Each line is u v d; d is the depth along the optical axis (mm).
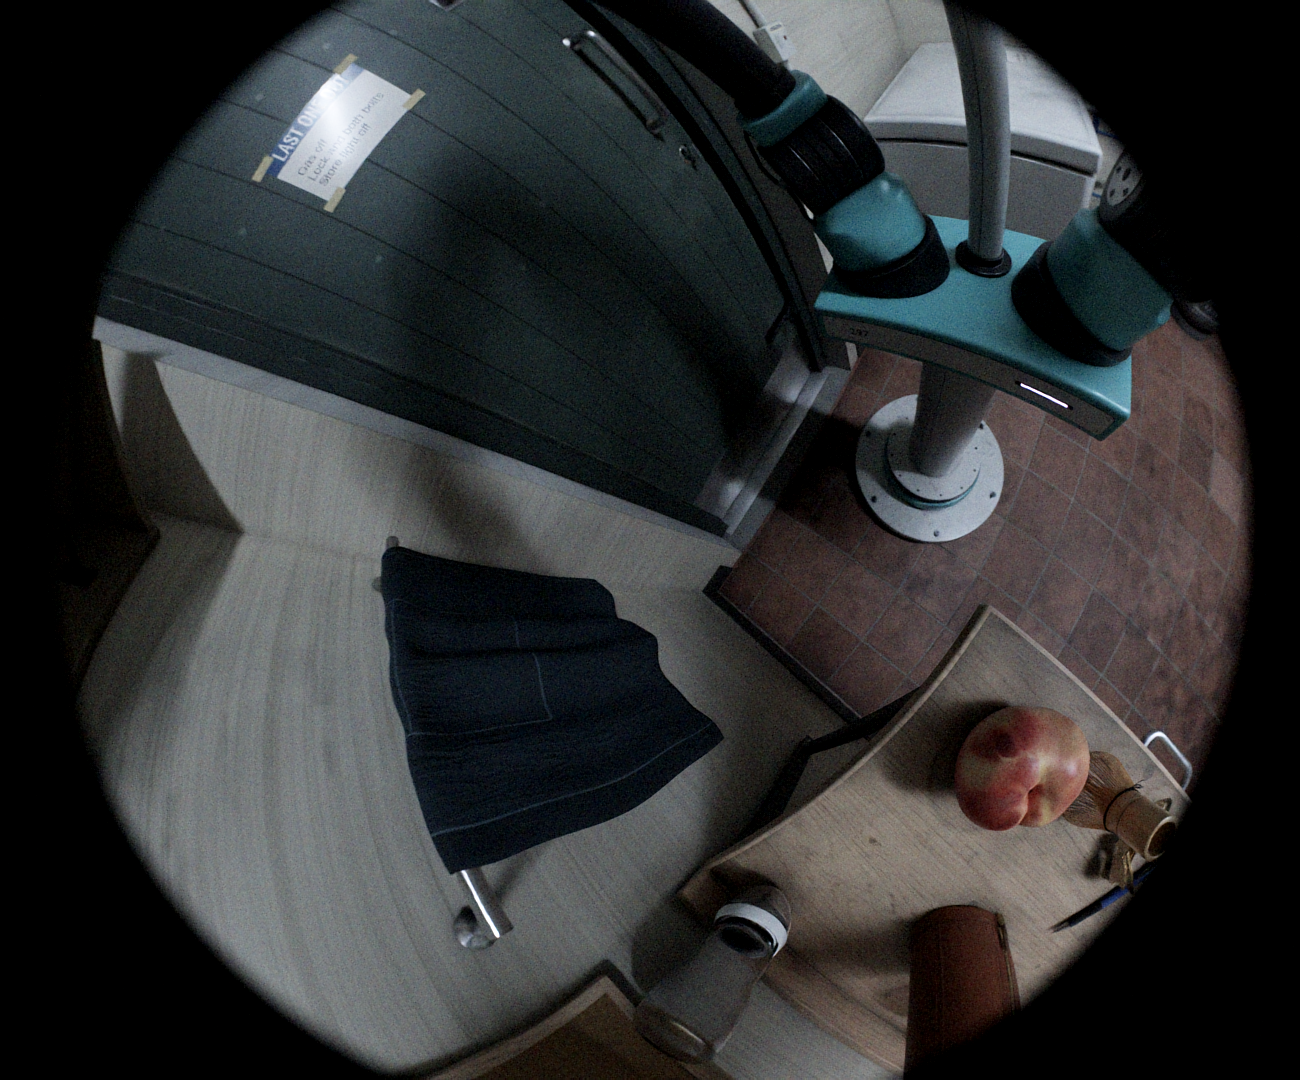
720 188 516
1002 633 145
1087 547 440
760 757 484
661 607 879
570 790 208
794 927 155
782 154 208
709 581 1194
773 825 216
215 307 136
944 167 281
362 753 182
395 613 254
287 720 149
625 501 851
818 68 238
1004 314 208
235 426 183
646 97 279
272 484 247
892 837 147
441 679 227
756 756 483
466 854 121
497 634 325
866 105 344
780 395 1117
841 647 946
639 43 190
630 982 105
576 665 343
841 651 942
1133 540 307
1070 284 103
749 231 632
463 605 336
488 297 430
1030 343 188
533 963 100
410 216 275
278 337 226
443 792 151
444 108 181
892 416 918
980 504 693
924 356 325
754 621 1169
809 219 301
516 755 215
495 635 323
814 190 233
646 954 135
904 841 140
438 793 148
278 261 181
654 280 590
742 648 917
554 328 535
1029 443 610
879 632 877
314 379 294
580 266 488
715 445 1034
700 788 366
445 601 320
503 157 289
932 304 275
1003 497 669
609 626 460
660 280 597
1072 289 104
